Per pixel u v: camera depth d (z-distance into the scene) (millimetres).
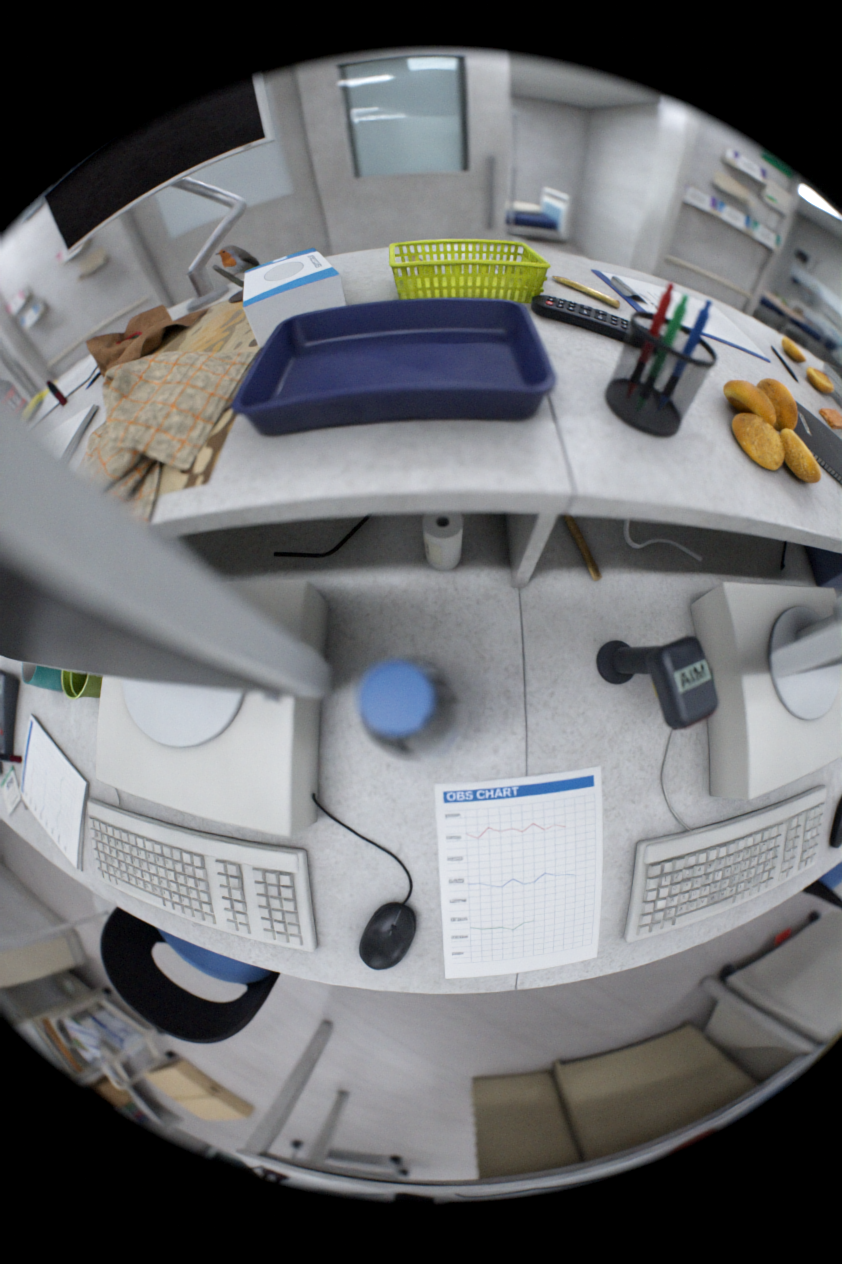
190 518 274
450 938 364
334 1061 738
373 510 285
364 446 279
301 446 283
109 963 317
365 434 283
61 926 580
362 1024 838
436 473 266
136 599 79
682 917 323
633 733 437
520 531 432
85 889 963
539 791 422
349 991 903
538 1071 680
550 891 379
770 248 560
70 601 70
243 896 365
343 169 675
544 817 412
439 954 356
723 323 390
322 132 413
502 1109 451
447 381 298
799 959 476
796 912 783
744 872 329
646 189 1082
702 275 1034
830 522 250
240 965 488
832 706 331
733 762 358
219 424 304
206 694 368
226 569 535
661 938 333
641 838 392
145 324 387
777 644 359
